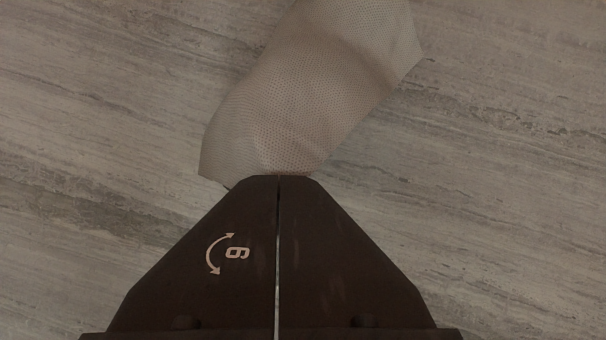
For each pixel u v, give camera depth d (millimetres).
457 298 330
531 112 318
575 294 322
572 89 315
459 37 320
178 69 340
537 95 317
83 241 355
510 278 326
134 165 348
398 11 227
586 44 312
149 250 350
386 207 331
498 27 317
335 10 224
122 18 342
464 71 321
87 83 347
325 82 174
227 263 76
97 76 346
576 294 322
